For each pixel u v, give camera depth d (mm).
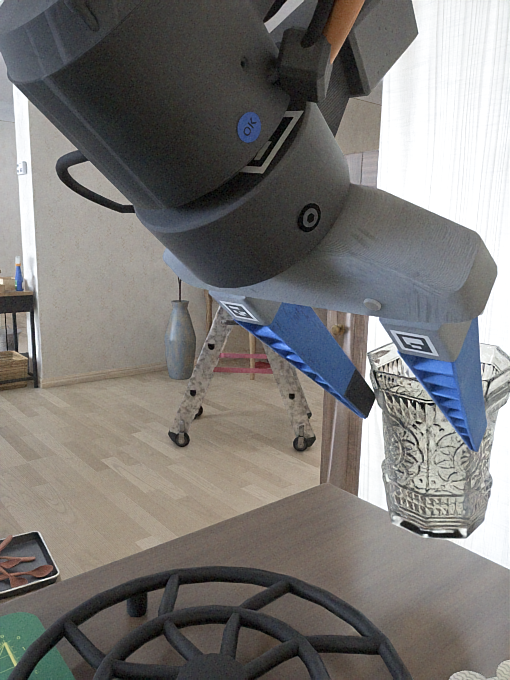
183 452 2754
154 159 136
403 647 302
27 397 3602
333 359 297
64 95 123
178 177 140
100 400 3573
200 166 138
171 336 4036
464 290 160
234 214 149
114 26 112
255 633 310
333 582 357
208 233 154
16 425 3082
